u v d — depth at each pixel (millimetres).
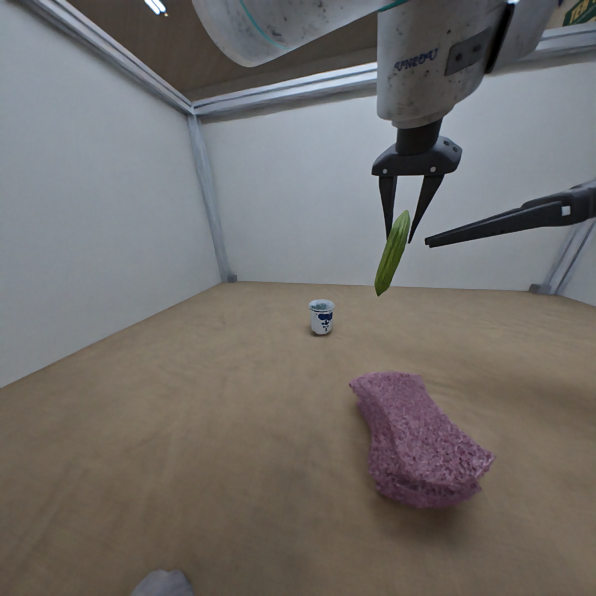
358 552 157
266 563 153
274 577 146
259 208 829
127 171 529
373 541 162
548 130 549
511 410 272
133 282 561
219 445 241
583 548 152
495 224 242
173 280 698
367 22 1959
